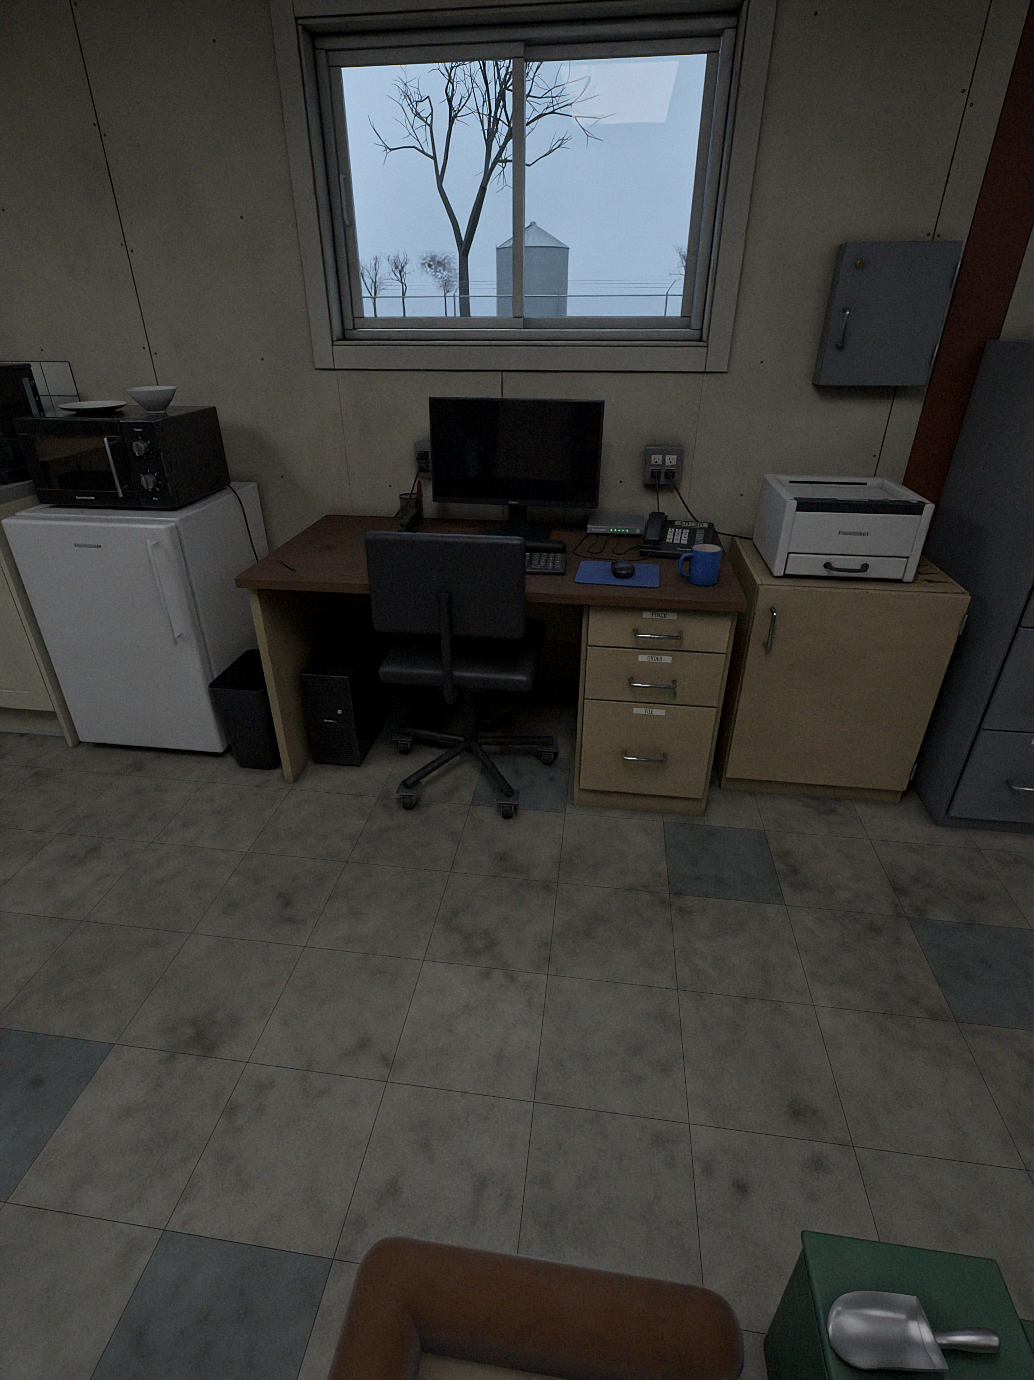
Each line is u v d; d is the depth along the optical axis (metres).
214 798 2.241
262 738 2.301
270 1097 1.385
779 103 1.823
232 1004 1.572
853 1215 1.202
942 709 2.121
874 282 1.909
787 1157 1.285
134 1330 1.068
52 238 2.224
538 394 2.246
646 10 1.799
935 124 1.800
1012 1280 1.121
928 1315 0.837
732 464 2.266
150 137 2.056
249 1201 1.223
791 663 2.010
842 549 1.902
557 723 2.645
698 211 2.051
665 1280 1.014
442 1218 1.199
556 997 1.586
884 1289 0.859
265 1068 1.438
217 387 2.378
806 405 2.153
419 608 1.827
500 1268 1.009
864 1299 0.837
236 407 2.402
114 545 2.066
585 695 1.985
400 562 1.772
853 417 2.151
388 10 1.834
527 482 2.163
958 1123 1.338
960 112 1.782
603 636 1.889
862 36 1.740
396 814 2.167
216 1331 1.067
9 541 2.110
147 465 2.062
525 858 1.991
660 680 1.929
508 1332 0.959
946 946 1.711
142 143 2.066
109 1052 1.470
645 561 2.045
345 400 2.339
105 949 1.709
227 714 2.264
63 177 2.137
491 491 2.194
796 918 1.791
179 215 2.143
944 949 1.703
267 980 1.628
